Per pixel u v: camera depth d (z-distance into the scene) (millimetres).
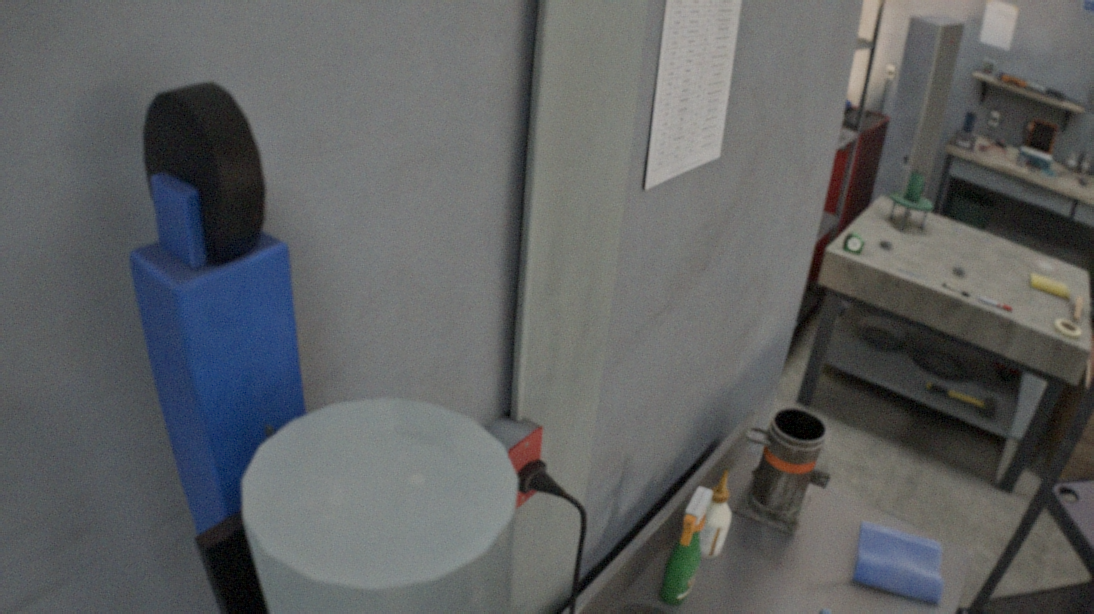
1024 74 4175
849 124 3595
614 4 670
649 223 939
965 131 4025
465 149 608
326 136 485
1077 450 2596
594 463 1068
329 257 528
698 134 960
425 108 553
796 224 1516
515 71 623
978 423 2711
